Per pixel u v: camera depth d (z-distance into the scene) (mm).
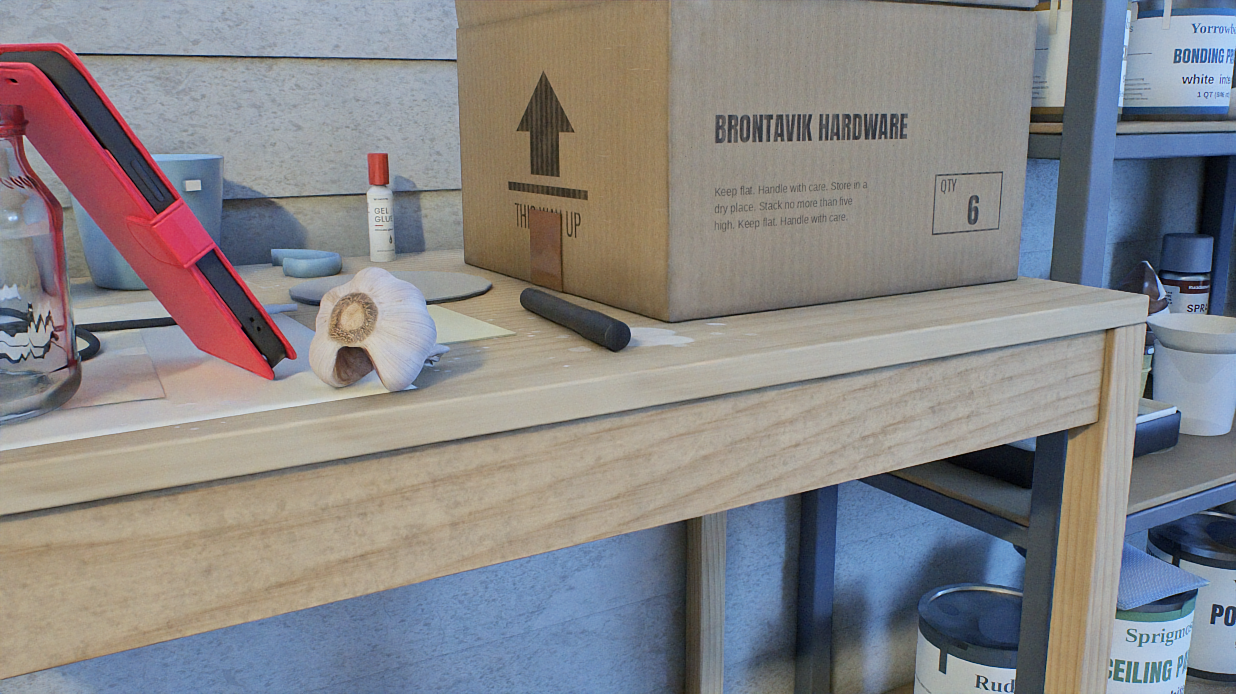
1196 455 1161
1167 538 1417
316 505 445
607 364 523
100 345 571
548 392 485
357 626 1006
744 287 645
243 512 430
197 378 501
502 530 494
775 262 653
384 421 448
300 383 490
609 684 1173
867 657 1384
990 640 1156
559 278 730
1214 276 1572
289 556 444
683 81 595
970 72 708
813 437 583
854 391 593
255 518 433
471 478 480
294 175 897
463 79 835
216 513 425
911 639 1423
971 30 701
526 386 482
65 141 433
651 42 600
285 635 971
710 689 1206
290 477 437
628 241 648
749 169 631
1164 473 1104
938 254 725
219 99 858
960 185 723
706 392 532
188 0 831
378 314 458
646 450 527
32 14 779
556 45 697
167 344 576
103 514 403
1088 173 884
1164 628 1234
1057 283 759
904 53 675
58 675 877
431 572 479
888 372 604
